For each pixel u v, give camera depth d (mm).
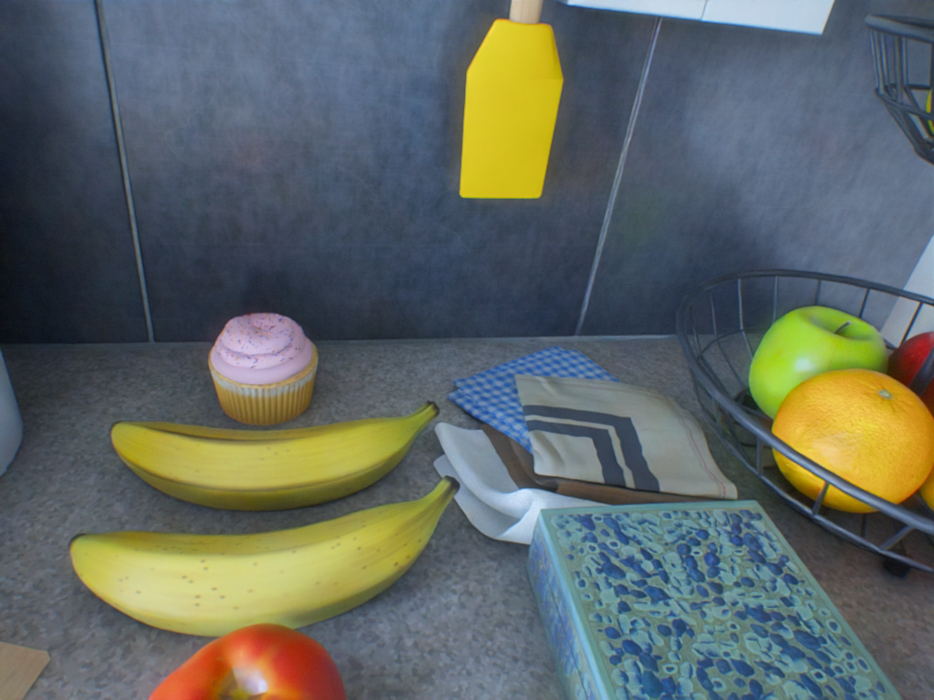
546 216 445
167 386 401
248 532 316
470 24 368
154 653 261
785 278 521
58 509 314
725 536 296
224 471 309
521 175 370
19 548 293
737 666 242
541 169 372
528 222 444
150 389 397
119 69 343
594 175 435
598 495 325
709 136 438
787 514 372
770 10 357
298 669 204
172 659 260
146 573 255
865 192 491
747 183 464
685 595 266
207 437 316
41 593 277
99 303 412
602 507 302
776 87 428
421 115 390
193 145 372
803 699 234
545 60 337
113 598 255
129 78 347
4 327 407
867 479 324
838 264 524
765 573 281
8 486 322
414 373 444
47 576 284
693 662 241
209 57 349
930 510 390
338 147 390
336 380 427
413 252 438
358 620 284
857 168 477
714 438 424
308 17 349
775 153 456
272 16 345
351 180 402
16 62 332
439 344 479
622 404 421
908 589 336
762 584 276
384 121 387
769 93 430
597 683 233
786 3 357
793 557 290
